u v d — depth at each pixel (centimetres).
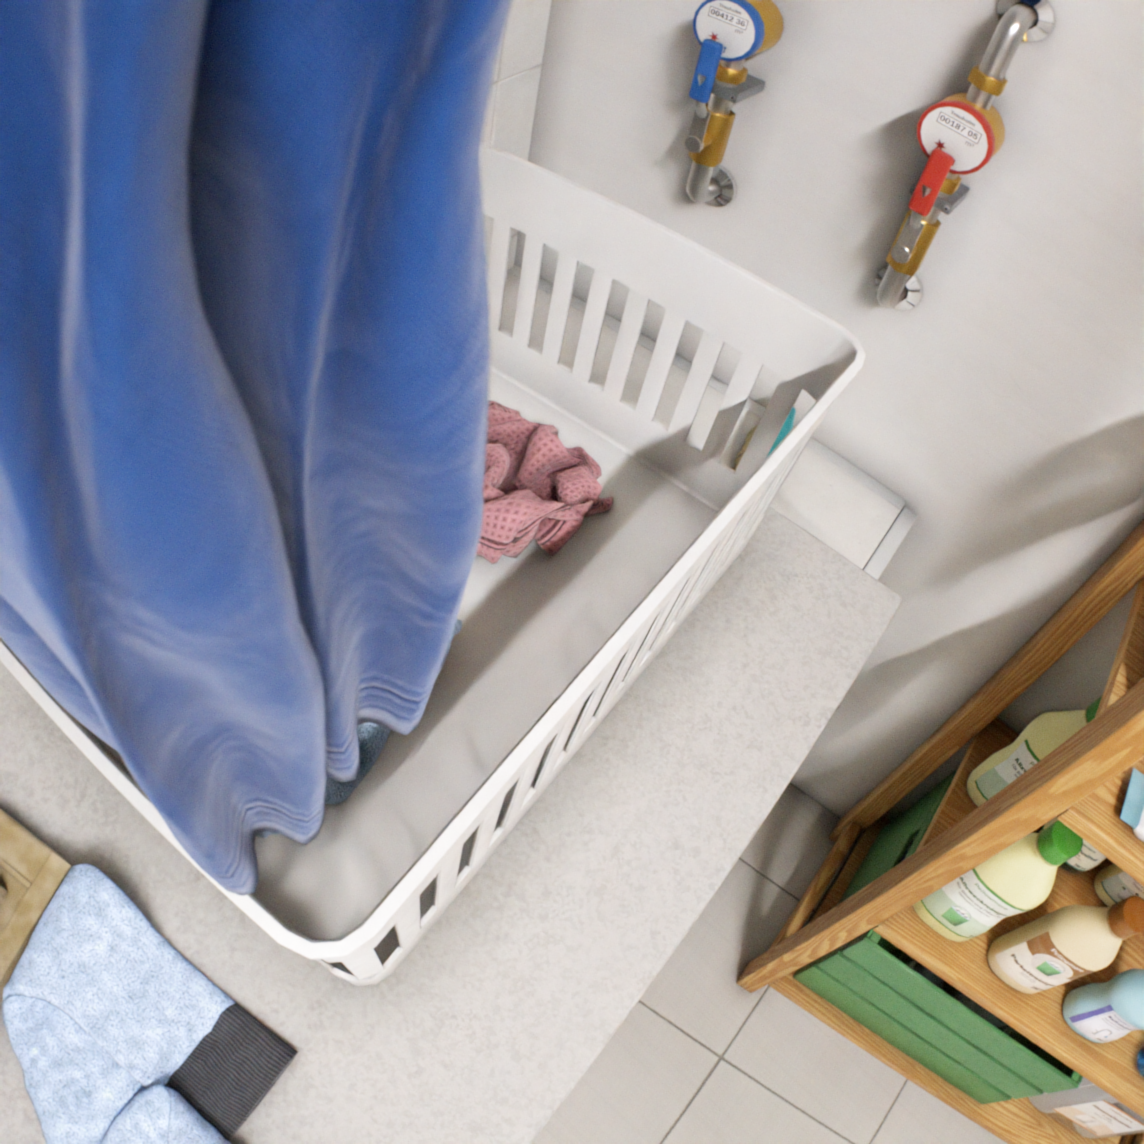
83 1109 42.5
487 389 14.7
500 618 62.3
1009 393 83.4
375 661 23.9
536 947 52.8
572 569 65.1
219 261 11.2
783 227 85.5
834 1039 140.7
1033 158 63.7
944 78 63.0
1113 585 85.5
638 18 74.7
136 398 8.0
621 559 66.1
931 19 59.2
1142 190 59.2
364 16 8.0
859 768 145.6
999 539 97.2
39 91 5.4
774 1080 136.2
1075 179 62.7
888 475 101.2
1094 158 60.0
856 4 62.0
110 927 46.3
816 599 67.8
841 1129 133.6
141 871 50.7
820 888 142.2
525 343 69.3
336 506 16.3
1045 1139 126.3
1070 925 85.8
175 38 5.4
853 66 67.2
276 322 11.4
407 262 10.8
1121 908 79.9
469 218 10.9
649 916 54.8
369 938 32.4
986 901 90.3
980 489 94.2
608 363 104.5
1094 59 53.1
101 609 11.5
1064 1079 105.7
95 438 8.2
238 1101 44.9
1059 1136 126.7
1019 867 84.1
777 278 90.8
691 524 68.6
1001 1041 108.7
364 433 13.9
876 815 143.2
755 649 64.8
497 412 67.6
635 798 58.2
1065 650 95.8
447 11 7.9
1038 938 90.1
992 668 111.8
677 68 77.3
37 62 5.2
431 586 19.6
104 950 45.8
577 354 67.1
